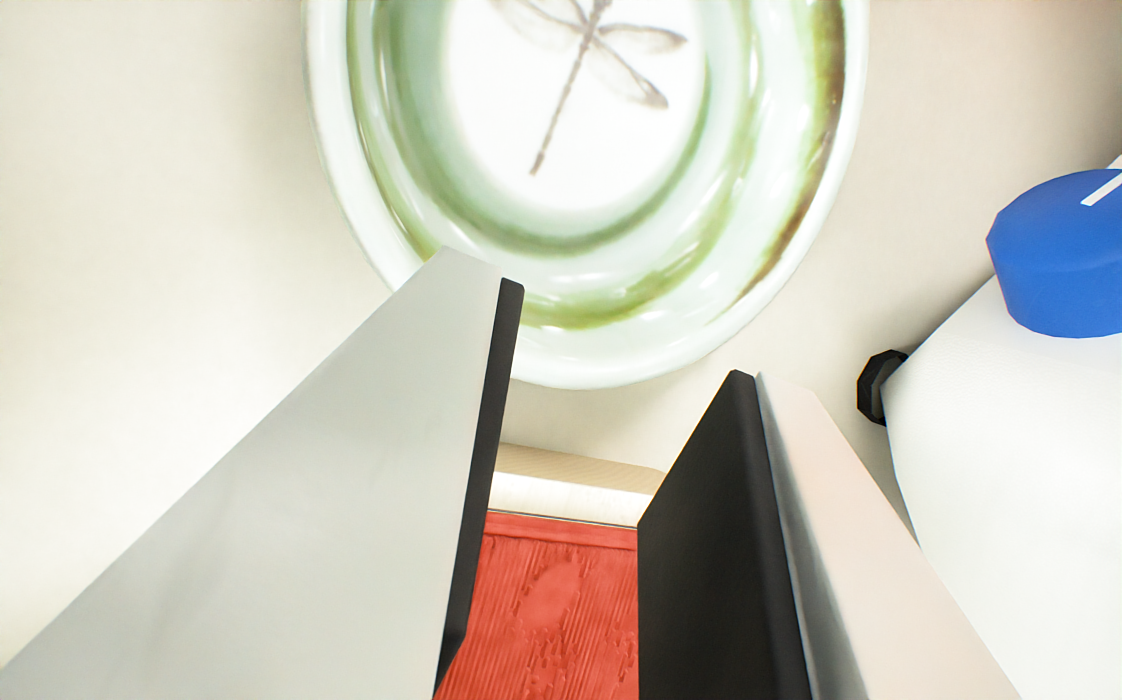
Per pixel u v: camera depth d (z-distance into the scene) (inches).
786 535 2.43
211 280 5.80
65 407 5.53
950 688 2.00
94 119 5.33
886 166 8.47
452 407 2.15
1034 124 9.37
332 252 6.14
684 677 2.49
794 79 6.96
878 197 8.50
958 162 8.93
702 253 6.91
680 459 3.11
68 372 5.51
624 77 6.56
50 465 5.55
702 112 6.91
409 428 2.02
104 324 5.55
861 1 6.69
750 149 7.03
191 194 5.65
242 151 5.75
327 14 4.91
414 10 5.70
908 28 8.29
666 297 6.74
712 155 6.99
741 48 6.92
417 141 5.86
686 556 2.77
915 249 8.87
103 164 5.39
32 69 5.14
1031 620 7.63
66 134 5.27
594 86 6.45
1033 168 9.50
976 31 8.71
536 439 7.19
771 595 2.24
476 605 5.90
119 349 5.62
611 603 6.42
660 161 6.83
